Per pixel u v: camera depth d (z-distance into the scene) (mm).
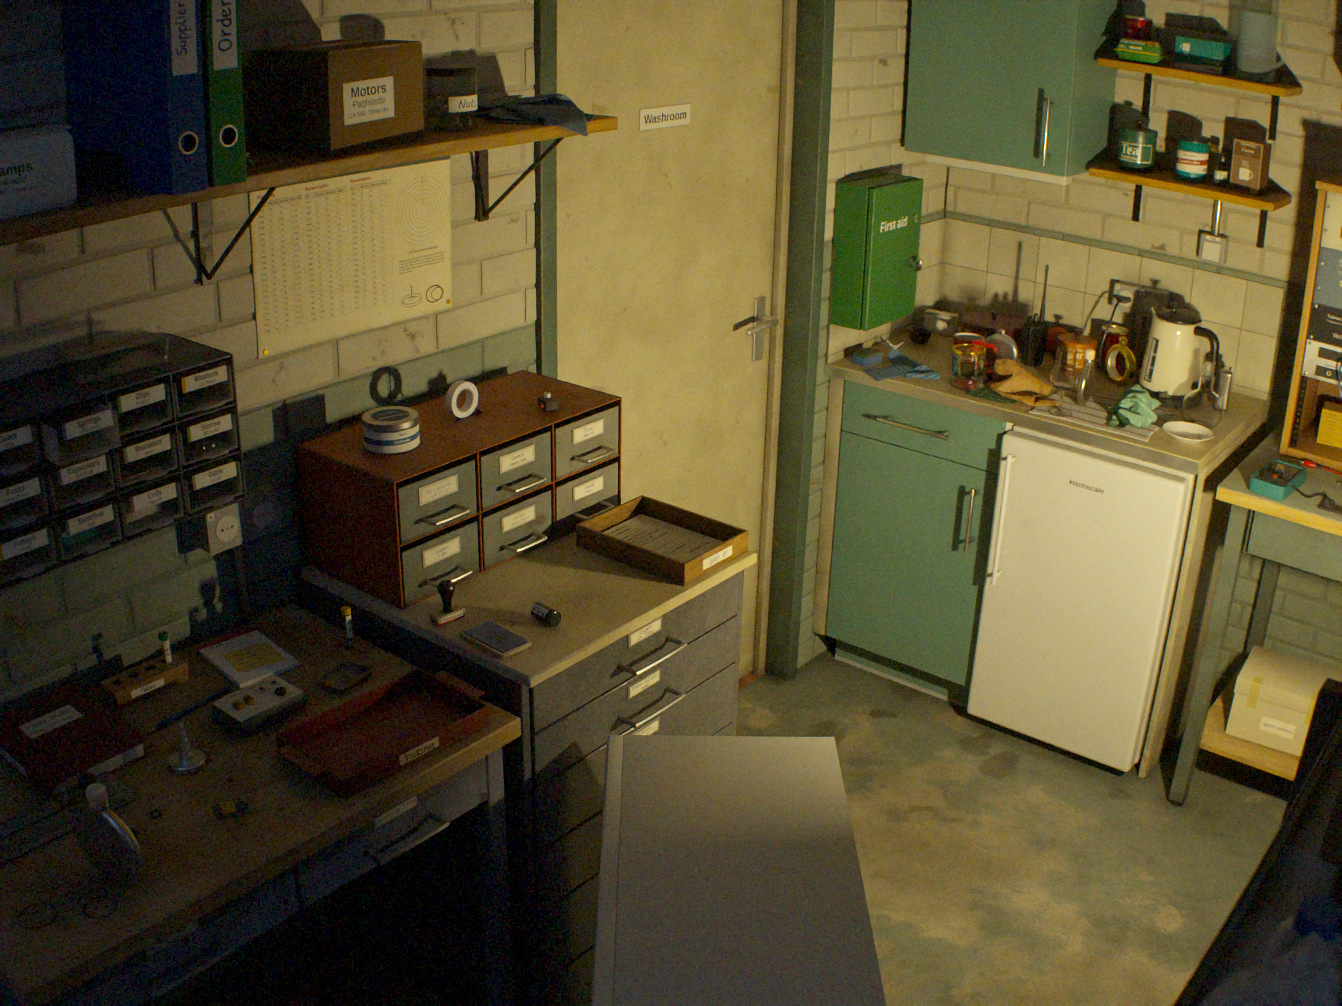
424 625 2082
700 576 2248
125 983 1523
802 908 1718
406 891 2372
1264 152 3003
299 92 1834
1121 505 3051
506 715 1955
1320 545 2749
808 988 1579
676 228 2984
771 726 3531
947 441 3336
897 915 2837
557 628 2082
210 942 1620
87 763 1751
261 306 2082
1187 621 3196
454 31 2226
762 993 1572
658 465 3173
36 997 1385
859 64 3223
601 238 2800
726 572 2280
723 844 1843
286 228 2076
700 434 3271
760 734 3495
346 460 2116
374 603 2145
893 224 3326
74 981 1426
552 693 2028
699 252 3073
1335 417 3013
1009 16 3139
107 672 2031
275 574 2261
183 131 1570
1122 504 3049
